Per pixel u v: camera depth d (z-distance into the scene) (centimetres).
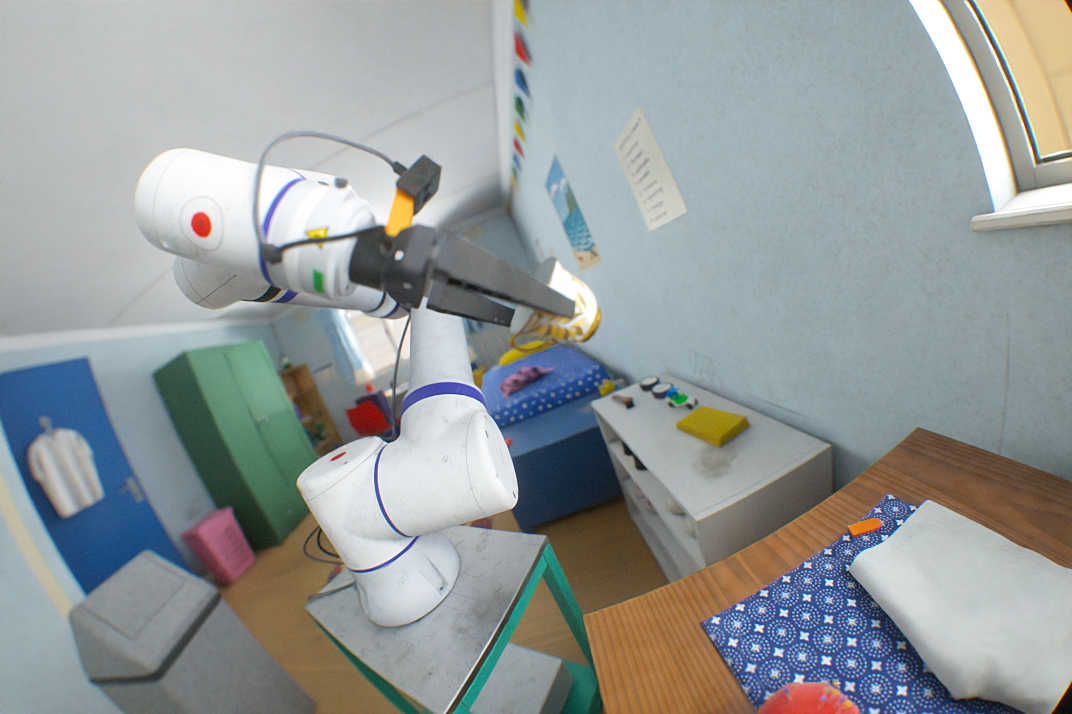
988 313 15.0
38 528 50.5
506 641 35.7
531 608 99.6
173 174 17.2
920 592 10.8
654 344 116.4
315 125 121.5
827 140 27.9
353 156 157.6
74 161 61.3
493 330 365.8
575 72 80.1
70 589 51.6
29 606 35.4
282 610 134.9
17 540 41.7
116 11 34.3
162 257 145.6
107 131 62.6
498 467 40.5
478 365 377.0
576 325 27.0
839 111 24.3
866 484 22.8
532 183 193.7
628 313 130.9
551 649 80.6
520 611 39.6
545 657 55.6
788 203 39.0
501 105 160.3
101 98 51.8
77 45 33.6
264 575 175.3
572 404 164.7
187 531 169.4
